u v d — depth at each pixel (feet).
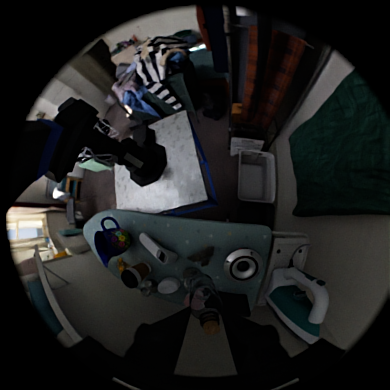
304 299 0.557
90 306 0.566
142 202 1.478
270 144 3.035
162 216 1.142
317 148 1.001
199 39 2.256
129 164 1.170
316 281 0.494
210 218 3.900
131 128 4.356
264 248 0.985
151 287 1.077
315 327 0.262
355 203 0.471
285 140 2.279
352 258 0.515
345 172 0.568
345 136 0.477
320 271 0.978
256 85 1.057
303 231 1.624
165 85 2.239
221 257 1.041
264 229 0.991
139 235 1.175
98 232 0.861
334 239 0.878
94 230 1.333
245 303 0.845
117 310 0.750
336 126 0.567
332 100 0.397
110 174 4.704
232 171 3.829
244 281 0.801
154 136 1.478
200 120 4.050
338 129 0.558
